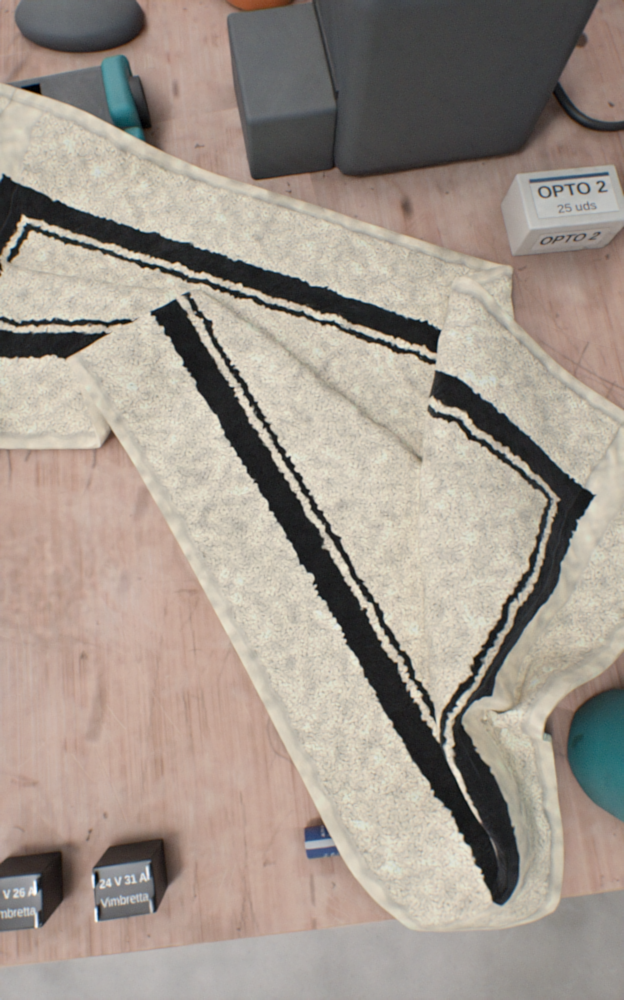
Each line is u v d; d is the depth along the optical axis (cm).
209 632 33.0
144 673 32.5
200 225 38.2
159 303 35.6
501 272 36.3
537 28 30.1
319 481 34.0
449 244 38.4
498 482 32.1
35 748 31.6
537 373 34.9
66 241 37.9
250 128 35.1
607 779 27.2
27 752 31.6
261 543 33.6
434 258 37.7
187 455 34.5
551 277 37.8
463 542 30.9
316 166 39.0
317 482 34.1
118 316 35.7
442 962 102.6
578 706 32.0
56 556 34.0
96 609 33.3
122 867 28.0
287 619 32.7
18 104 36.9
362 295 37.1
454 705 27.9
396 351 36.3
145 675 32.5
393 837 28.4
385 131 35.3
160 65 41.8
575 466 34.4
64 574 33.7
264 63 35.4
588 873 30.1
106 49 42.0
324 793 30.2
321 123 35.5
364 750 30.9
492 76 32.6
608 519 33.8
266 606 32.8
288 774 31.3
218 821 30.8
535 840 28.8
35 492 34.8
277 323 36.6
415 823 28.2
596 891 29.9
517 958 102.7
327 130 36.2
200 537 33.7
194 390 34.6
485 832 27.1
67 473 35.1
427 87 32.6
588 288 37.6
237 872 30.2
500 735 30.5
